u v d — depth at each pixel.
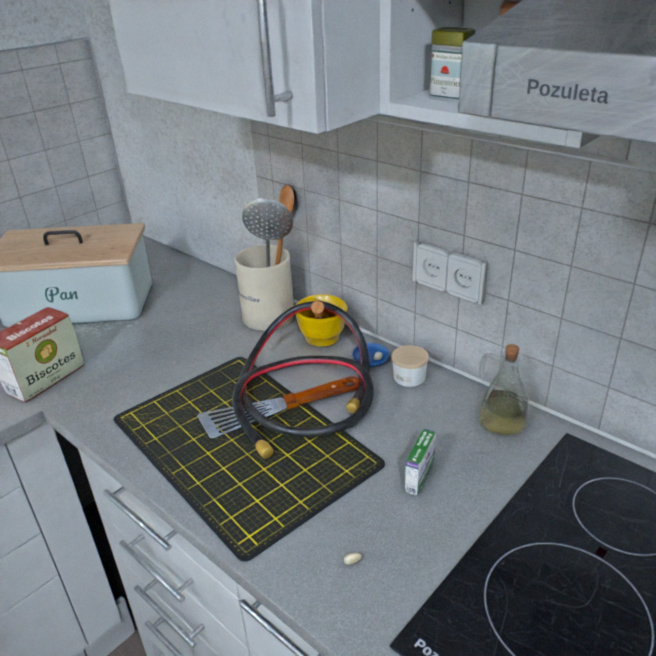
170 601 1.372
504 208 1.077
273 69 0.853
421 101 0.906
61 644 1.565
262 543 0.962
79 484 2.179
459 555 0.935
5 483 1.298
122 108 1.745
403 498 1.030
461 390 1.259
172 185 1.742
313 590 0.895
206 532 0.988
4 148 1.630
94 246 1.502
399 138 1.160
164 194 1.789
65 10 1.637
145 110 1.676
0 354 1.230
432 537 0.964
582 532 0.955
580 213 0.992
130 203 1.939
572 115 0.468
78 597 1.555
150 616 1.545
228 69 0.911
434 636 0.826
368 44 0.863
